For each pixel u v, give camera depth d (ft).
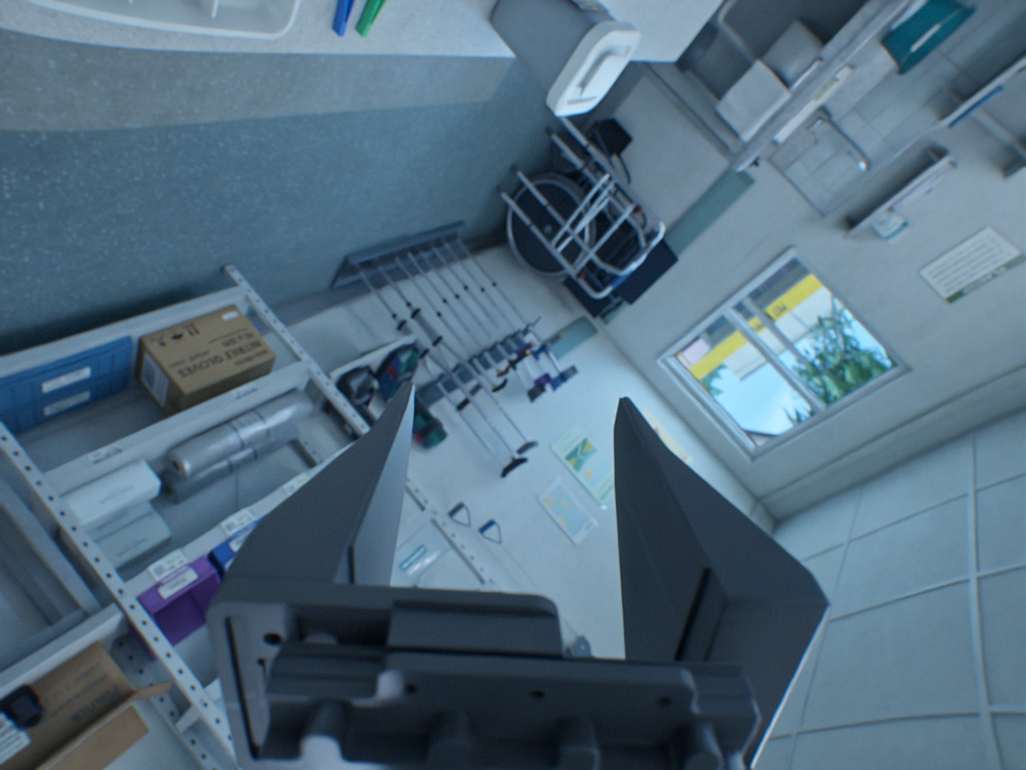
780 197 10.266
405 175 8.483
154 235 6.006
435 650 0.322
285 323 8.907
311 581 0.348
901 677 6.657
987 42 8.301
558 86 2.317
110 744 4.990
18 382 5.516
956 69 8.494
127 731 5.075
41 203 4.849
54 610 5.611
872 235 9.724
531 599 0.349
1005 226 8.811
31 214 4.870
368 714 0.319
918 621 7.185
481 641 0.327
